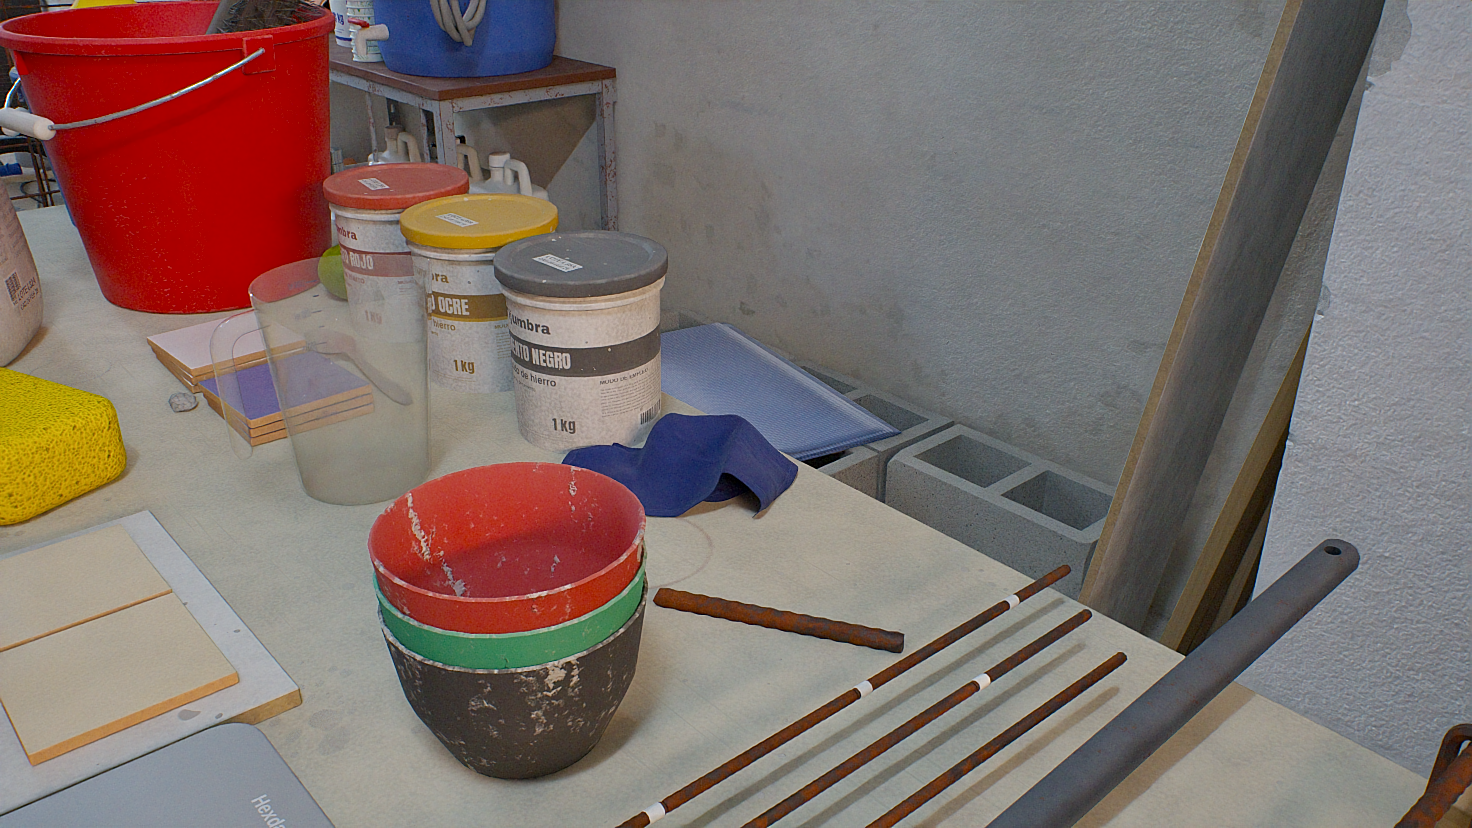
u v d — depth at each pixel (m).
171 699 0.614
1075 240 1.883
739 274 2.541
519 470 0.628
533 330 0.871
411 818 0.566
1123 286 1.840
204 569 0.761
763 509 0.831
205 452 0.908
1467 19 0.991
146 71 1.051
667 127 2.589
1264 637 0.609
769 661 0.677
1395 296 1.095
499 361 0.999
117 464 0.858
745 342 2.474
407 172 1.133
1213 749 0.612
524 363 0.892
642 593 0.586
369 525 0.811
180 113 1.076
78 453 0.829
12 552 0.755
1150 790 0.585
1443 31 1.007
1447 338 1.071
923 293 2.158
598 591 0.536
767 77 2.310
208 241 1.142
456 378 1.006
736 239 2.516
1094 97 1.788
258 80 1.103
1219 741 0.618
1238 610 1.795
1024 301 1.991
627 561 0.549
